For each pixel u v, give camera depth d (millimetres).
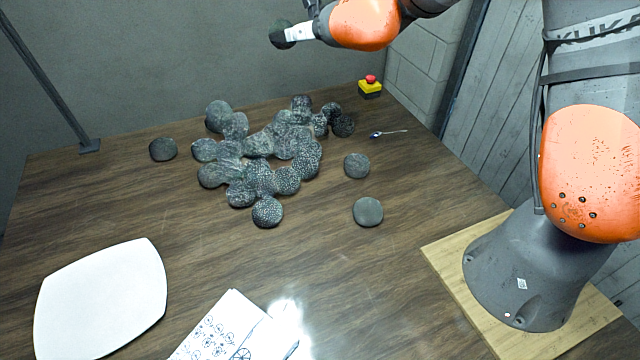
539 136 1306
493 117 1487
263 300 729
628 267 1137
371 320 702
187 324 692
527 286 622
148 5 1278
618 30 383
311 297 736
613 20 382
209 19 1404
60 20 1196
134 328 671
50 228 856
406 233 859
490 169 1596
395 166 1035
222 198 934
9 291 737
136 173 999
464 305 710
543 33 467
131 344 663
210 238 840
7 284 748
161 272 754
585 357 657
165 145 1013
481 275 704
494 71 1404
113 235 843
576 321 689
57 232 847
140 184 968
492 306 687
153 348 658
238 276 769
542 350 649
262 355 642
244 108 1246
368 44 663
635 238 434
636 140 392
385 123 1191
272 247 824
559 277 577
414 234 857
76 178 981
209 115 1020
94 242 828
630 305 1173
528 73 1265
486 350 663
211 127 1101
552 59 457
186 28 1390
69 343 654
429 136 1142
